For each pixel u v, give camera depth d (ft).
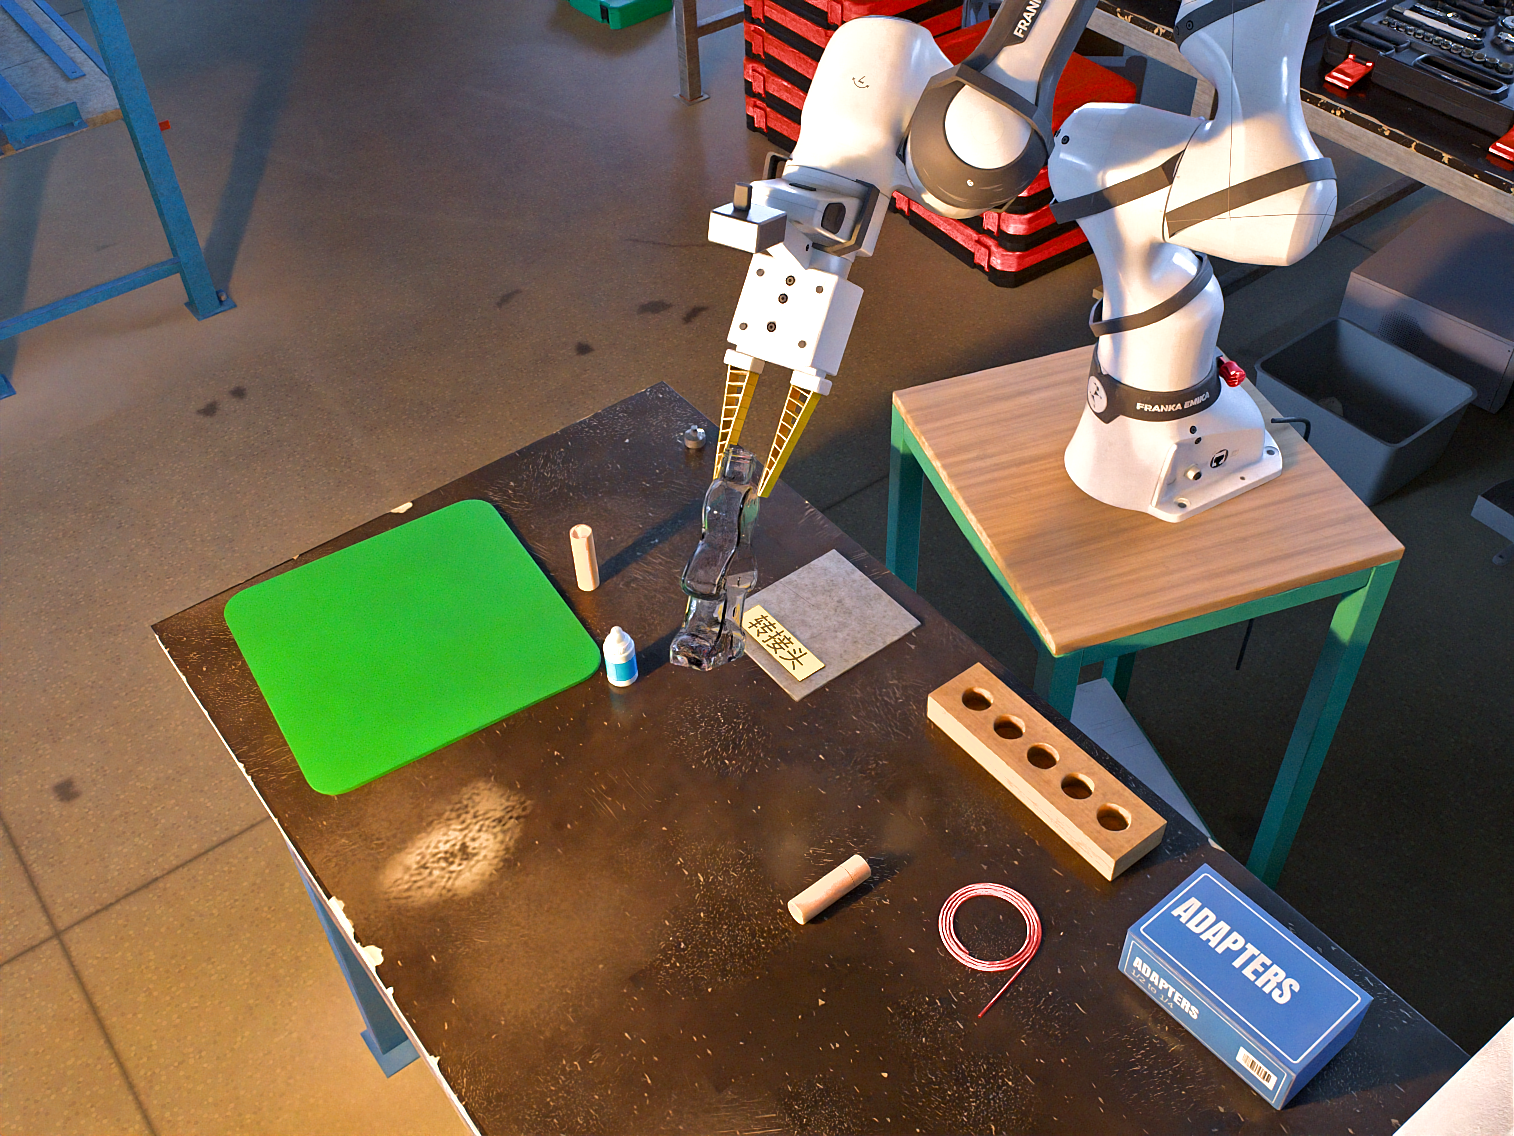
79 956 6.857
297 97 12.730
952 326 10.125
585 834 4.093
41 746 7.746
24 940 6.925
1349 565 4.787
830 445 9.277
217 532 8.871
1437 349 9.339
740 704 4.406
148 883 7.128
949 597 8.319
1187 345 4.581
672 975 3.779
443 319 10.353
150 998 6.694
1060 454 5.199
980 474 5.137
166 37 13.626
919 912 3.888
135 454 9.408
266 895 7.062
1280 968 3.544
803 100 11.337
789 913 3.897
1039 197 9.970
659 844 4.062
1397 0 7.670
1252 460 5.078
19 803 7.488
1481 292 9.305
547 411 9.597
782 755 4.267
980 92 3.473
